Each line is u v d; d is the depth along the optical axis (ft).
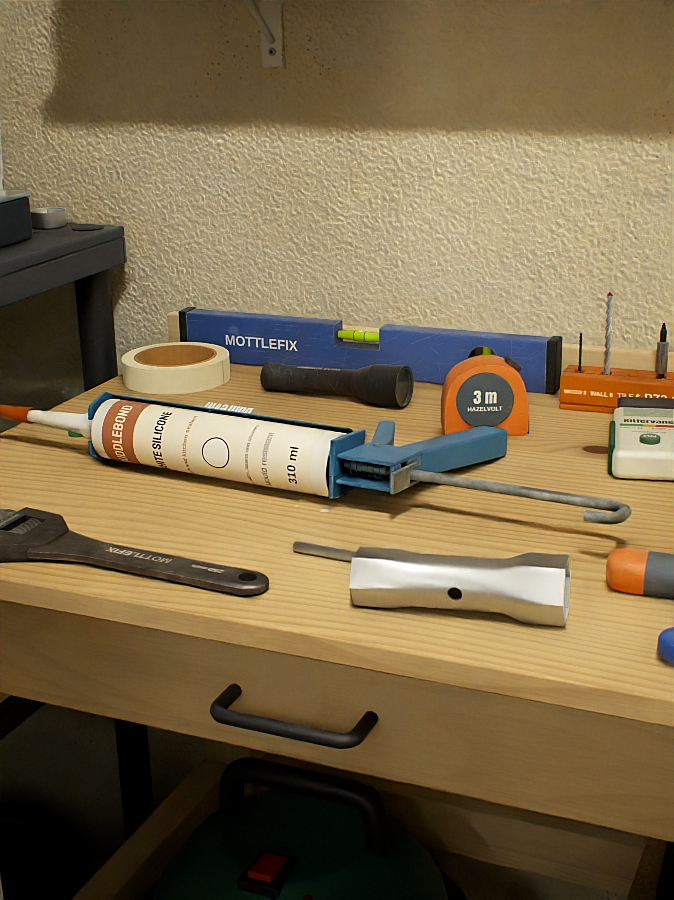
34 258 4.161
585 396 3.870
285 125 4.359
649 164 3.931
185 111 4.489
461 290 4.294
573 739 2.650
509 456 3.539
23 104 4.738
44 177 4.801
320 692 2.866
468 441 3.381
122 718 3.124
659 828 2.635
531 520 3.117
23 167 4.823
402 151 4.225
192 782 4.896
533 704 2.662
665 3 3.772
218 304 4.676
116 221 4.737
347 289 4.456
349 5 4.144
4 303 4.049
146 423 3.399
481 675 2.473
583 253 4.095
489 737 2.728
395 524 3.114
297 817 4.025
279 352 4.389
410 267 4.340
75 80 4.622
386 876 3.828
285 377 4.089
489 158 4.119
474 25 4.008
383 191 4.294
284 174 4.416
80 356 4.989
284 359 4.390
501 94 4.041
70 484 3.420
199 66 4.415
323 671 2.845
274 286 4.564
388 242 4.343
